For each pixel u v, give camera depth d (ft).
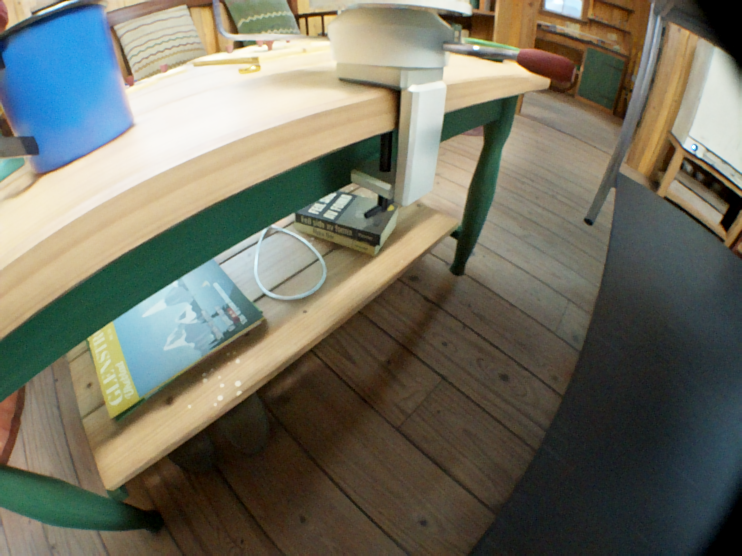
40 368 0.492
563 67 0.400
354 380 1.849
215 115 0.467
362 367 1.906
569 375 1.661
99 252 0.336
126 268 0.553
